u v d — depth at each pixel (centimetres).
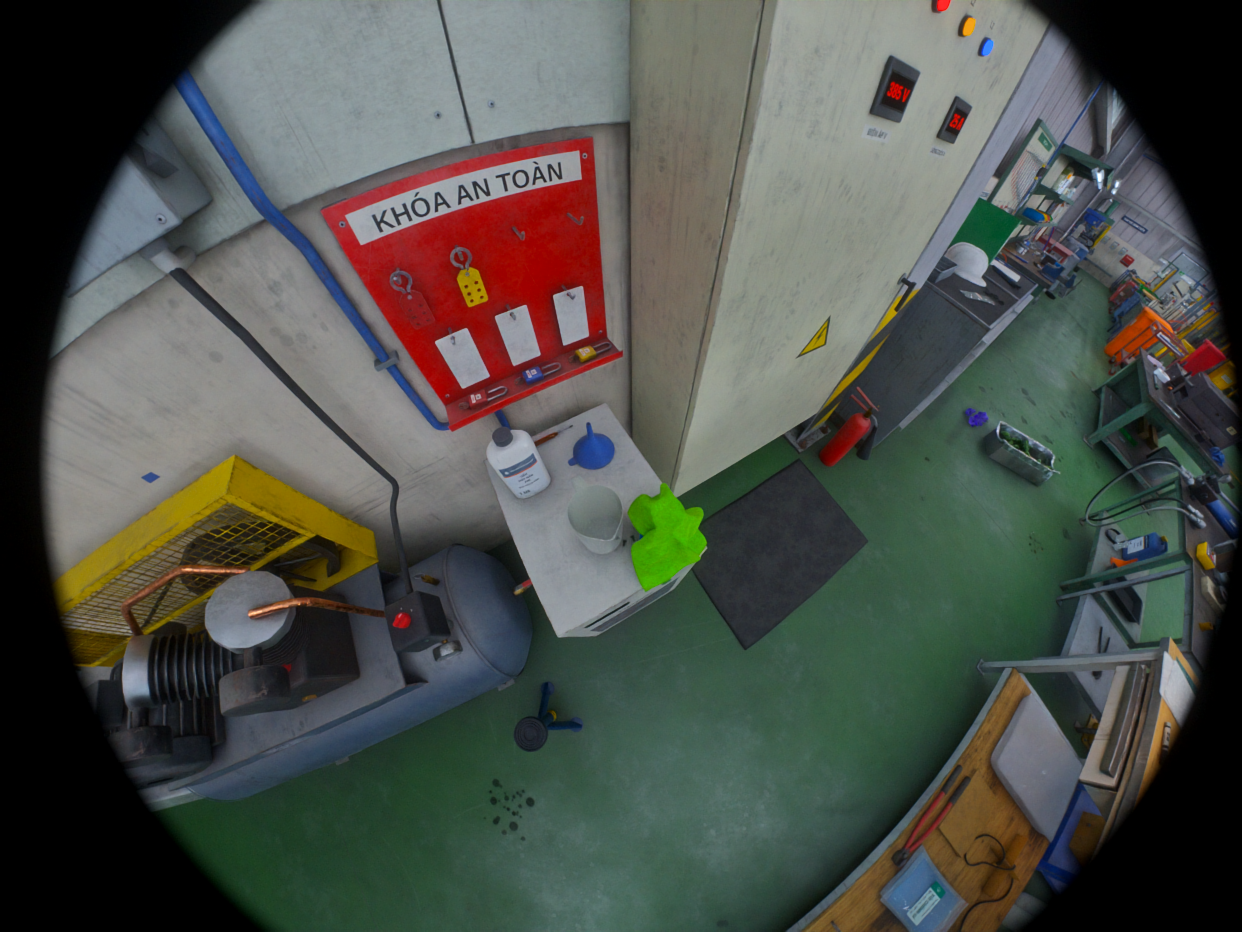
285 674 35.9
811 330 75.9
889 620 128.1
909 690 110.9
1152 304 258.0
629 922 69.2
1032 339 277.9
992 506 158.4
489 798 91.5
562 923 68.0
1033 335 284.1
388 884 67.8
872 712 107.8
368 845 74.6
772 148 31.0
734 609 132.9
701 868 80.2
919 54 24.6
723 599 135.2
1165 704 34.2
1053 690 99.7
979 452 180.6
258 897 51.6
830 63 23.6
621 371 100.7
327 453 61.4
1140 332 240.3
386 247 39.9
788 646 124.9
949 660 115.7
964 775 75.4
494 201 44.1
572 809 91.7
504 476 67.9
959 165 48.7
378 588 73.2
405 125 28.9
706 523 153.6
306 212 30.7
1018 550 142.4
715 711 112.2
